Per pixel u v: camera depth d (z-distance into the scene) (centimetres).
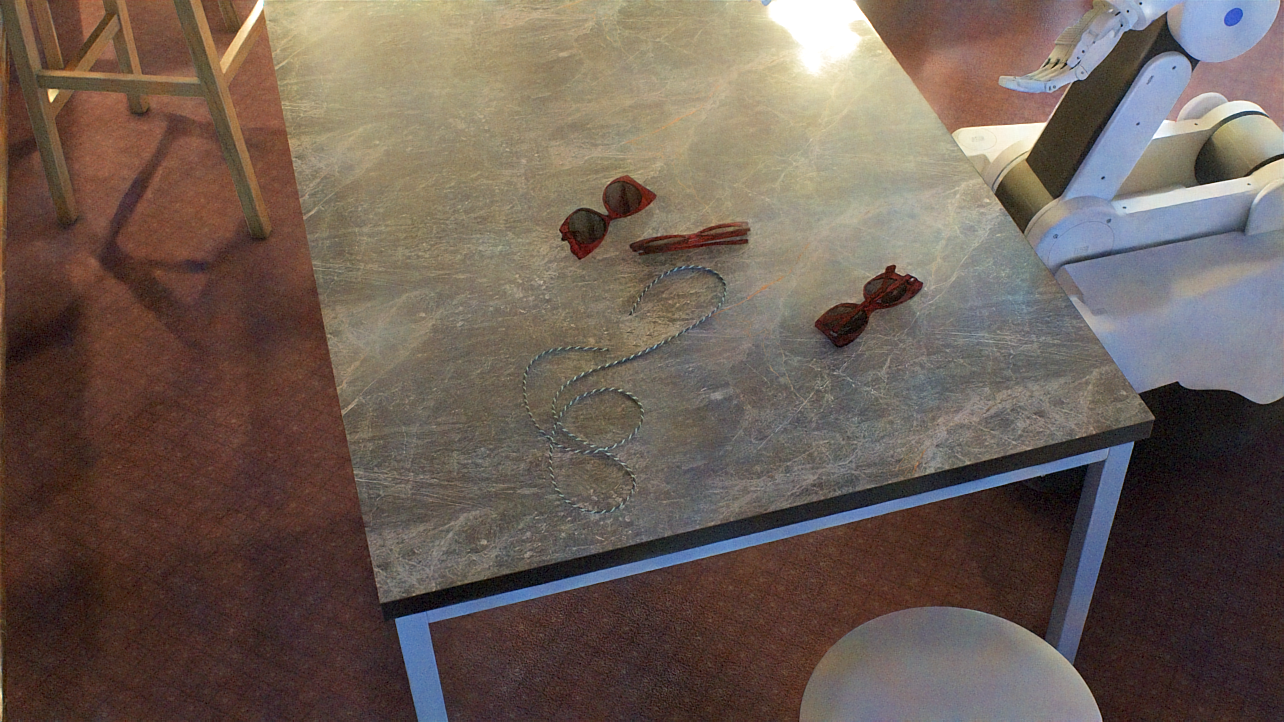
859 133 208.5
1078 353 177.4
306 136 210.2
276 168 324.7
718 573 246.3
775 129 209.4
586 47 224.7
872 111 212.1
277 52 225.5
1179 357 238.9
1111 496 178.9
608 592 244.0
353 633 238.9
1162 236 243.9
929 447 167.3
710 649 235.8
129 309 293.7
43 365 282.9
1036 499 256.1
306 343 286.1
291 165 325.3
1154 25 223.4
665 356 178.1
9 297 296.8
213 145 331.2
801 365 176.7
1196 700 227.3
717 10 231.3
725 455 167.0
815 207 197.2
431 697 167.5
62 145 332.5
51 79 290.3
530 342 180.2
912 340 179.4
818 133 208.6
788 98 214.6
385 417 171.9
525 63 222.0
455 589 155.3
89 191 320.5
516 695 230.4
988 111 335.3
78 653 236.5
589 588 244.6
